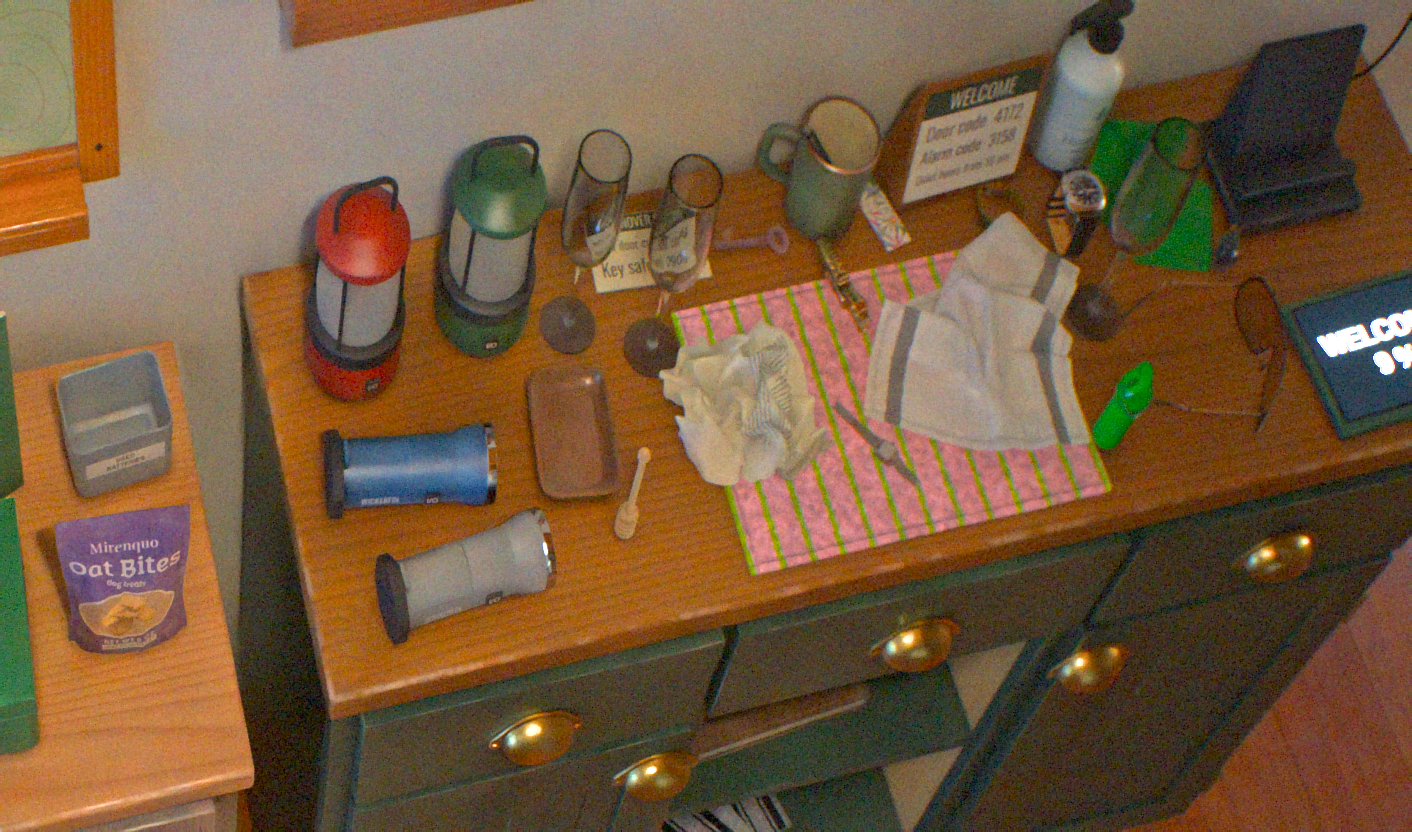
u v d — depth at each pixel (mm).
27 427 2105
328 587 1959
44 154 1899
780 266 2119
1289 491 2104
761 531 1990
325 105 1969
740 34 2036
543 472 2001
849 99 2083
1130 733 2493
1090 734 2463
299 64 1918
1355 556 2236
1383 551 2244
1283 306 2102
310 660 2082
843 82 2131
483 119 2039
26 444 2097
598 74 2030
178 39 1857
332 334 1987
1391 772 2924
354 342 1981
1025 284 2106
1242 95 2120
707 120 2124
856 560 1985
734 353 2045
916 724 2481
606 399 2029
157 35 1847
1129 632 2244
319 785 2142
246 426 2339
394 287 1947
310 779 2202
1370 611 3026
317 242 1919
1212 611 2256
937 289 2106
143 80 1885
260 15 1859
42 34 1795
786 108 2141
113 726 1975
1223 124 2158
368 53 1929
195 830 2030
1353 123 2212
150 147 1955
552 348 2073
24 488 2076
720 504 2006
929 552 1990
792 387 2047
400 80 1968
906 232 2135
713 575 1974
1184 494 2024
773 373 2011
